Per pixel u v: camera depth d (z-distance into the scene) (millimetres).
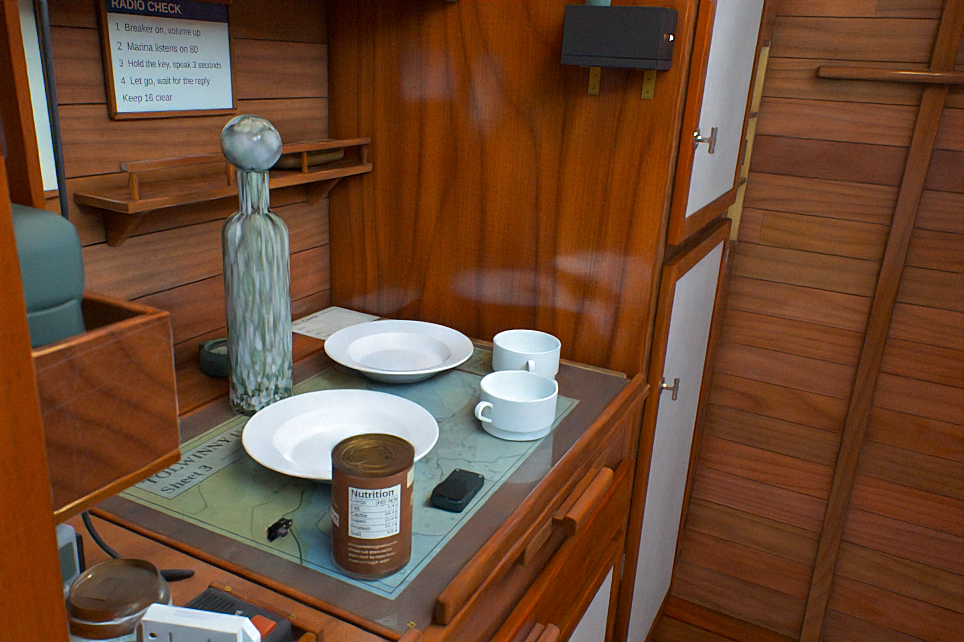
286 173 1233
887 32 1667
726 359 1995
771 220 1867
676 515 1810
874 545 1900
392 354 1269
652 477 1460
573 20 1090
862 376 1842
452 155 1317
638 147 1172
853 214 1785
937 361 1785
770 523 1999
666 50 1083
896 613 1887
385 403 1030
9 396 311
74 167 996
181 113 1113
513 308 1342
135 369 395
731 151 1522
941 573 1845
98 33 992
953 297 1741
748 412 1994
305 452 950
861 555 1914
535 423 1017
